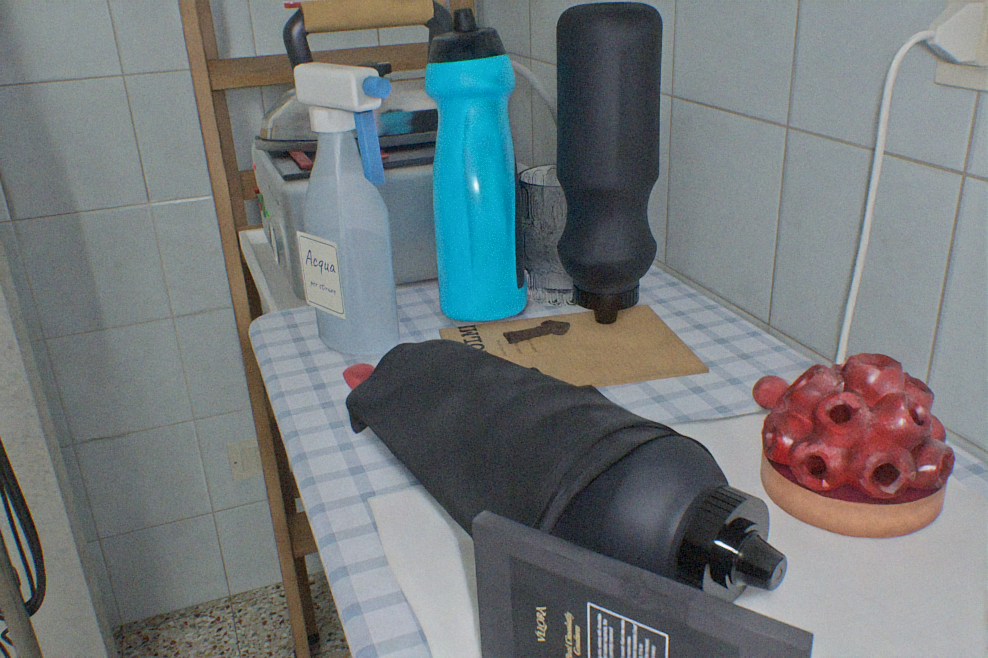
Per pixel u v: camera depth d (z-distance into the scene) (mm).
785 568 379
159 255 1460
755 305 911
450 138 687
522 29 1338
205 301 1516
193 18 1237
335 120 623
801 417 481
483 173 682
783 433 477
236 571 1734
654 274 820
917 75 666
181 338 1524
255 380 1386
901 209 705
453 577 443
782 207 842
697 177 968
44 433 1264
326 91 615
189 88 1383
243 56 1394
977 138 627
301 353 694
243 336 1363
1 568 1083
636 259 660
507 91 686
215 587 1731
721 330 701
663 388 617
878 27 693
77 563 1354
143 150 1392
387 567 454
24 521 1098
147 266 1460
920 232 691
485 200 685
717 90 905
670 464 393
